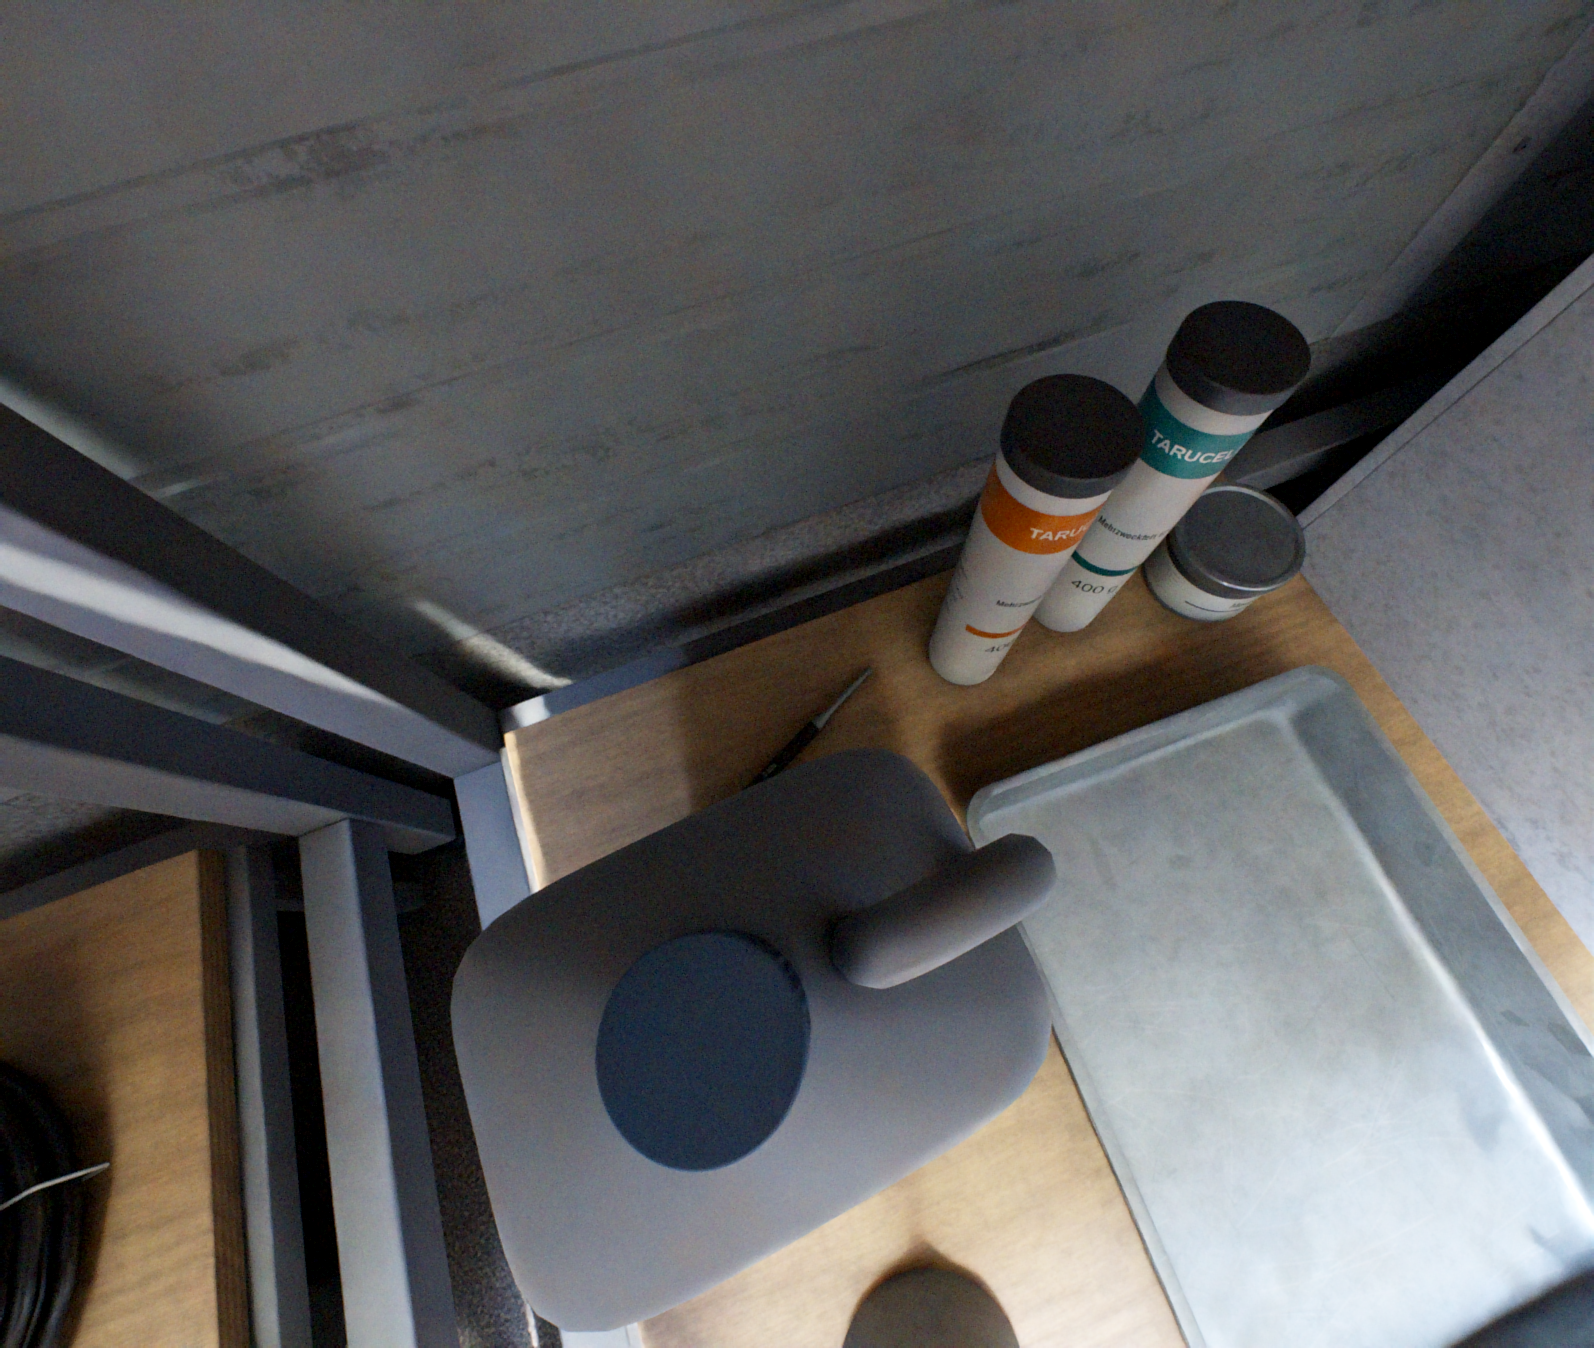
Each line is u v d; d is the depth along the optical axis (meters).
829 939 0.176
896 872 0.197
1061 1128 0.363
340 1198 0.407
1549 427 0.422
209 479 0.298
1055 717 0.453
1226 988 0.385
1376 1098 0.361
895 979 0.145
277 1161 0.395
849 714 0.459
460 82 0.209
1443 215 0.466
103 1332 0.342
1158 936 0.397
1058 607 0.449
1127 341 0.463
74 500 0.225
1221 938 0.395
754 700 0.465
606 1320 0.170
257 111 0.198
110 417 0.258
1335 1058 0.369
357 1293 0.389
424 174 0.227
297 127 0.204
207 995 0.407
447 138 0.222
